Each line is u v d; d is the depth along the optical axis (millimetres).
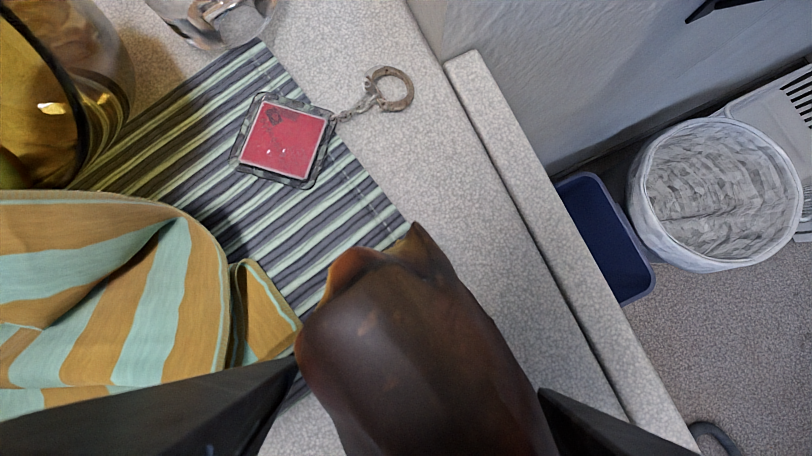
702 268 658
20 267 104
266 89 146
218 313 121
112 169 143
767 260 1026
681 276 1026
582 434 69
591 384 130
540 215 139
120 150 144
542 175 142
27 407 119
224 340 118
